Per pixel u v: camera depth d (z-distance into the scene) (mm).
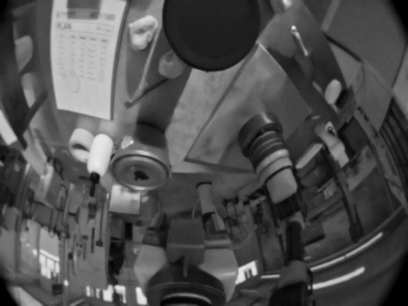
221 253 104
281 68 306
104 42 199
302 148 715
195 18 99
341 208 1530
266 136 387
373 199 1379
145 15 193
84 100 273
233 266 89
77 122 315
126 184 412
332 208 1668
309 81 362
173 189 2747
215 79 333
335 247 2344
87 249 1565
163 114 382
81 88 247
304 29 230
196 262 91
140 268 80
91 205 2058
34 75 530
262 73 314
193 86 337
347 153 2660
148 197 2726
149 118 381
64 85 218
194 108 388
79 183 2073
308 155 811
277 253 4897
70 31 141
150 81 303
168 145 446
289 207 294
